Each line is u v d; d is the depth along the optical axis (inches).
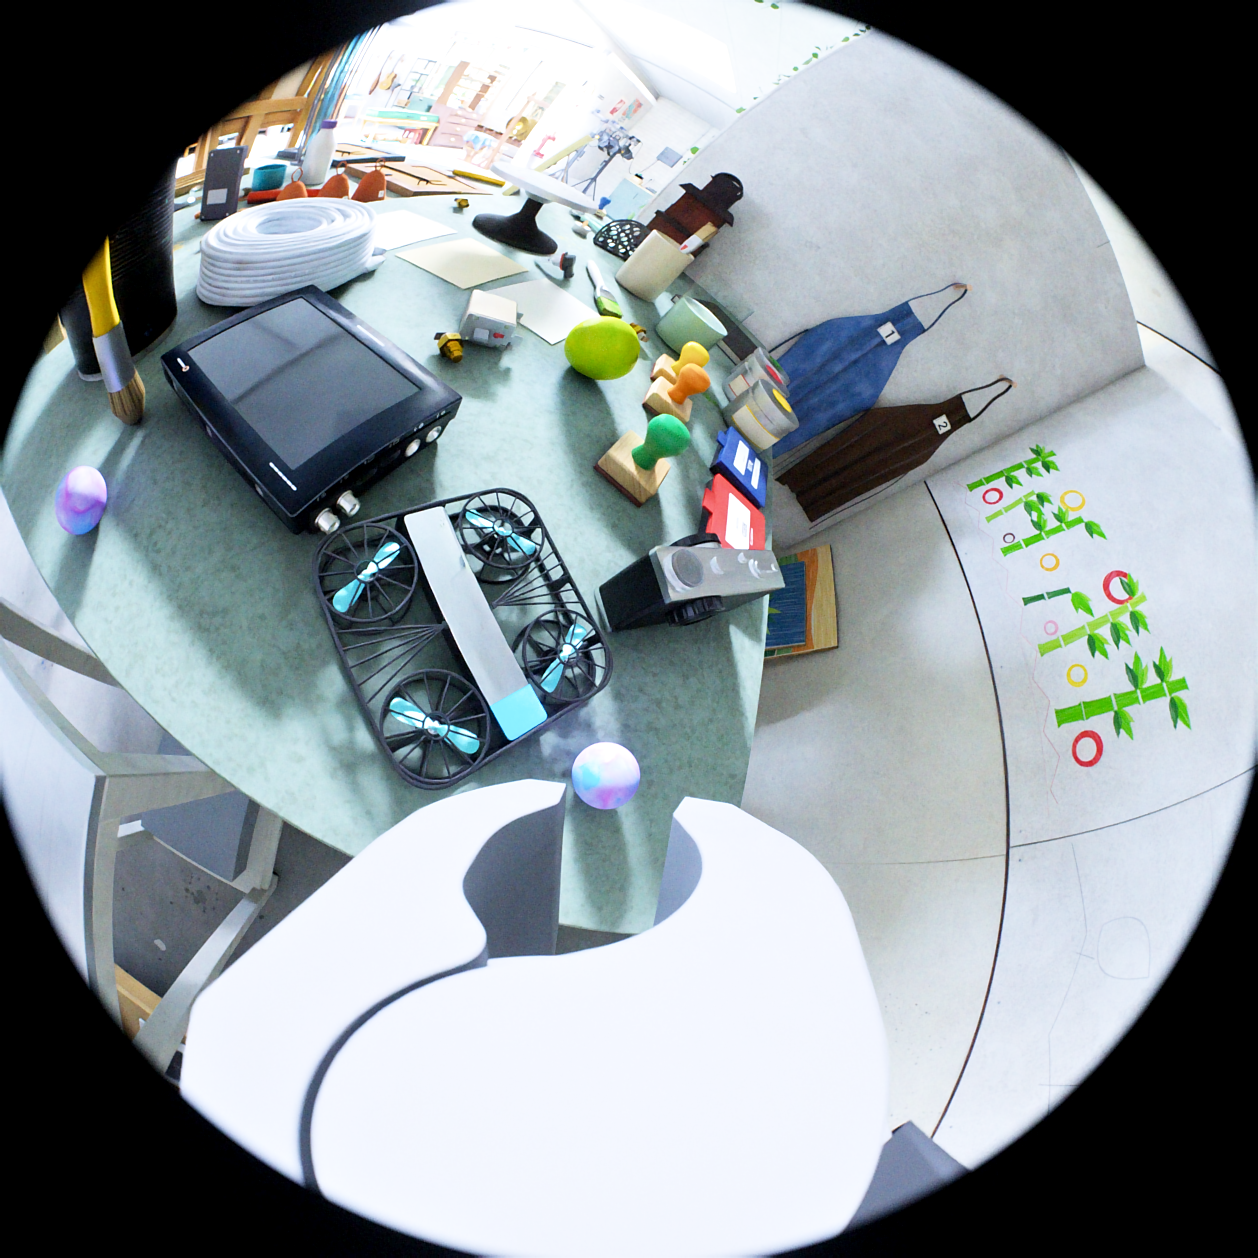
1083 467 19.44
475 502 8.44
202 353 3.38
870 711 36.32
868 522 50.32
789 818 37.23
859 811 30.95
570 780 7.80
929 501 41.18
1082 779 13.22
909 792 27.60
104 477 2.32
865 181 15.38
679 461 14.26
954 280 20.00
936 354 28.82
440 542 6.87
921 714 30.75
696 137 96.38
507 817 2.61
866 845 28.11
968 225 13.24
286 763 4.57
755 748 47.51
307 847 23.60
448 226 11.25
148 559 3.31
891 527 45.82
